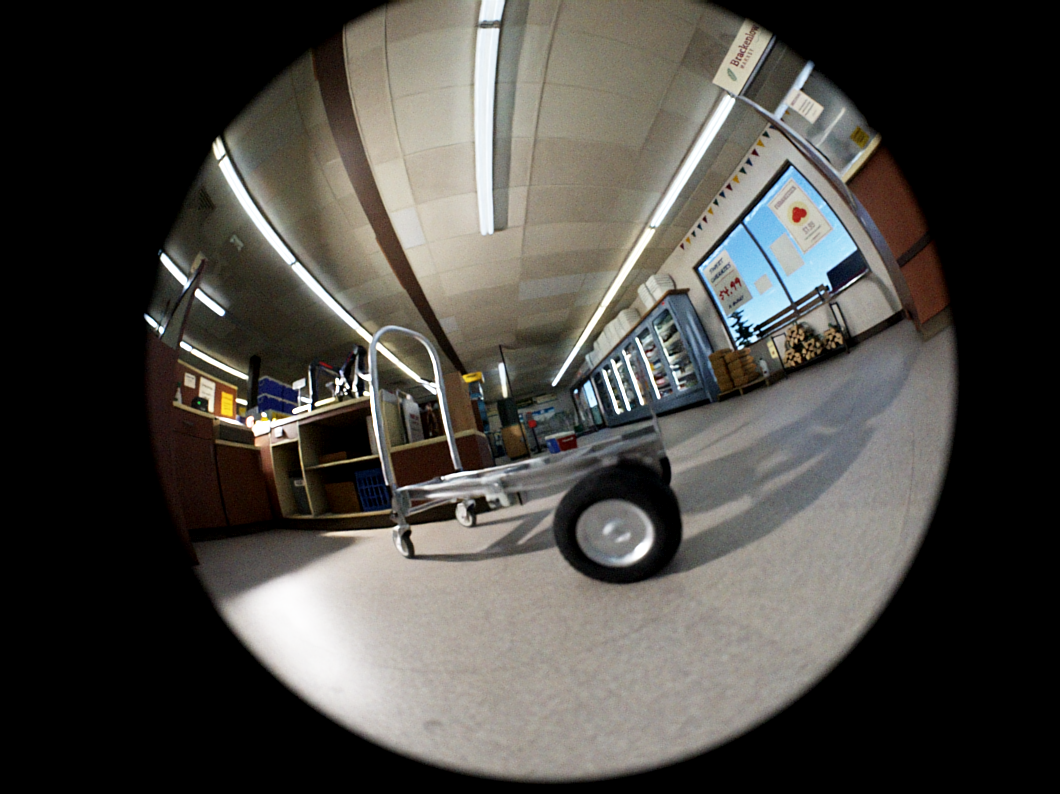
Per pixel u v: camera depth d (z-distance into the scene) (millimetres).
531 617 323
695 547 395
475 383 3928
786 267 2089
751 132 1343
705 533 430
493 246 2990
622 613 280
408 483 1242
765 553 251
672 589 295
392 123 1005
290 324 3330
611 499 399
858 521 125
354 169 1220
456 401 1576
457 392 1594
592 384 9985
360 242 2754
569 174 2159
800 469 426
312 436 1314
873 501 120
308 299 3117
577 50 725
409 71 594
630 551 387
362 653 148
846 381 729
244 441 829
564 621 296
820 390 933
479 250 2977
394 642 214
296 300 2941
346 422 1642
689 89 1009
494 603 387
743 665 71
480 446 1473
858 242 871
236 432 759
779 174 1492
